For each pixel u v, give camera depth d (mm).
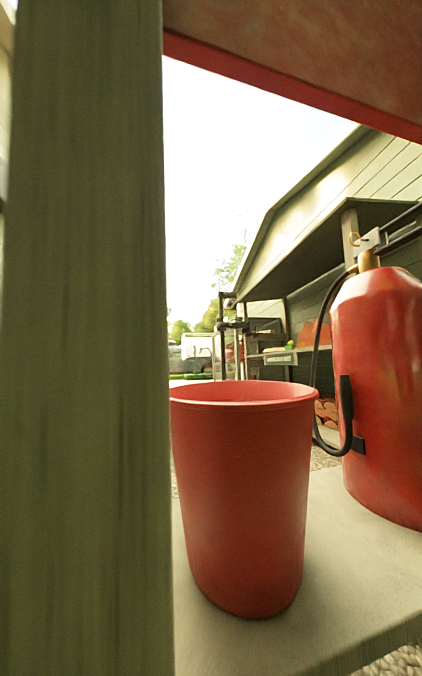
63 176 81
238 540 185
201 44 188
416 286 301
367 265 375
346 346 357
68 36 86
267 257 2918
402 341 298
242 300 2261
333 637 176
